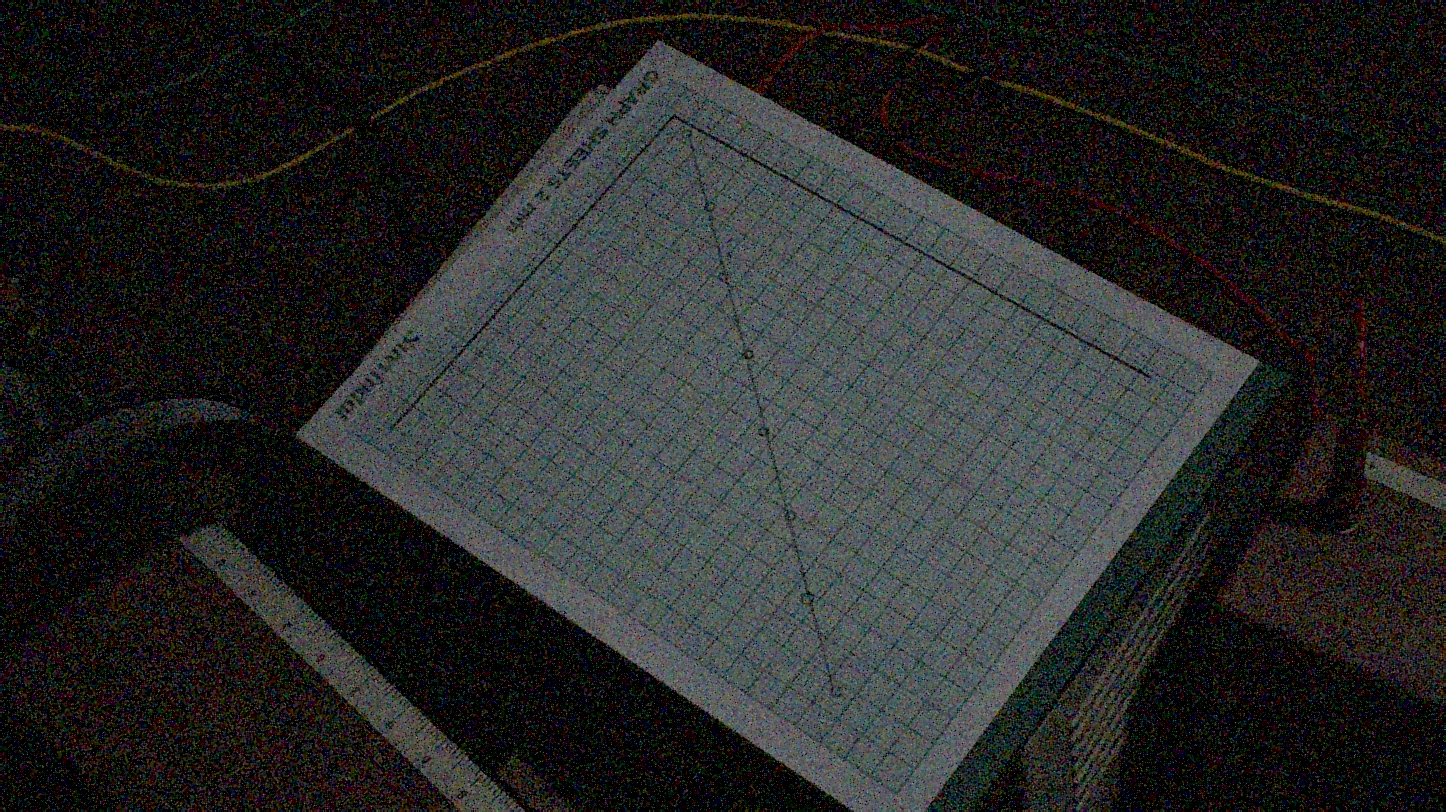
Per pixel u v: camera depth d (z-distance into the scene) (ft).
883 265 2.911
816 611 2.687
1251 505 3.313
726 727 2.637
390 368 2.932
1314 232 3.523
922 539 2.715
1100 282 2.856
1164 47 3.730
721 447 2.812
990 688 2.612
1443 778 2.668
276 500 3.068
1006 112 3.709
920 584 2.687
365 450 2.876
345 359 3.642
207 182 3.851
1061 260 2.879
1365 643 2.595
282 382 3.636
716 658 2.675
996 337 2.837
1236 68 3.691
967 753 2.578
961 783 2.560
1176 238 3.550
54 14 4.076
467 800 2.870
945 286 2.883
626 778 3.234
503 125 3.830
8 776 2.992
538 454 2.841
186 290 3.748
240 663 3.006
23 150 3.935
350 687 2.967
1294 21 3.721
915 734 2.597
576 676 3.320
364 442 2.882
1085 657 2.619
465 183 3.781
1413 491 2.677
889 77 3.774
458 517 2.812
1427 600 2.611
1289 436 3.348
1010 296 2.863
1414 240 3.493
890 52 3.799
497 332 2.937
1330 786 2.846
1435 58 3.650
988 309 2.858
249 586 3.059
